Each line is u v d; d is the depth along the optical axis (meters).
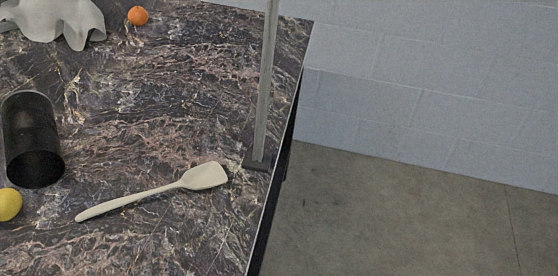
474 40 1.819
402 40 1.874
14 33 1.428
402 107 2.058
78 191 1.016
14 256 0.894
